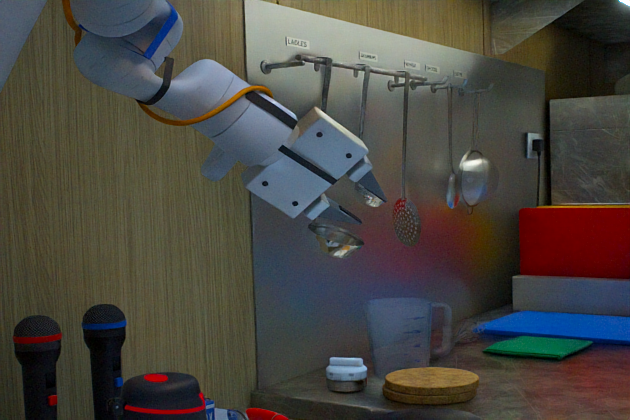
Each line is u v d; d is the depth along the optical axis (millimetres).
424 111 2057
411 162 2004
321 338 1703
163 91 809
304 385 1564
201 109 834
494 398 1440
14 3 459
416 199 2024
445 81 1963
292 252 1624
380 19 1898
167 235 1361
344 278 1771
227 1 1479
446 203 2152
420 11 2050
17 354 1007
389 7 1930
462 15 2238
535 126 2650
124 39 788
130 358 1297
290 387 1551
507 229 2469
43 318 1015
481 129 2324
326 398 1467
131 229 1299
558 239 2304
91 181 1236
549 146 2761
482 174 2329
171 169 1368
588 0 2407
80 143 1220
